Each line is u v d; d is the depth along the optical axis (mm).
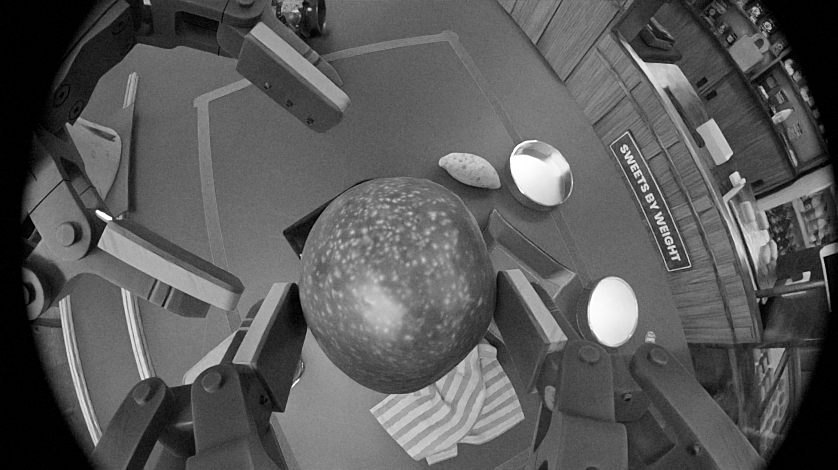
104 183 356
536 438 58
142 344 341
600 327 458
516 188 504
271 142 480
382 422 394
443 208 85
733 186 652
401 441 389
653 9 512
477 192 519
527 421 427
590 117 773
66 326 293
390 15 616
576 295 500
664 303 533
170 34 54
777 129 1076
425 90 562
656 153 609
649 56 753
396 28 604
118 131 402
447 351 72
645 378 51
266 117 491
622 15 526
